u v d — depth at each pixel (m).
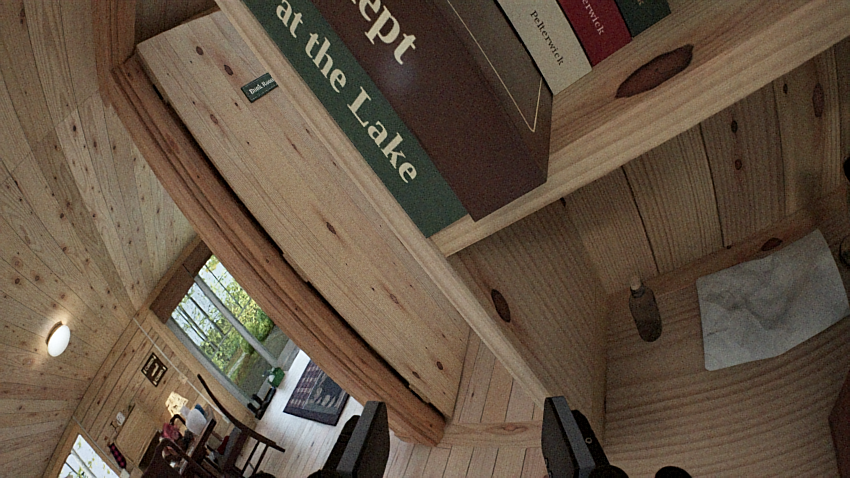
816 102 0.175
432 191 0.179
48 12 0.363
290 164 1.224
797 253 0.221
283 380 3.933
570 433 0.084
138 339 2.955
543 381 0.265
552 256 0.351
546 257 0.337
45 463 1.335
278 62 0.167
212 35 1.070
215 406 3.510
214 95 1.017
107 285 1.856
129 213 1.715
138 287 2.678
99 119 0.924
